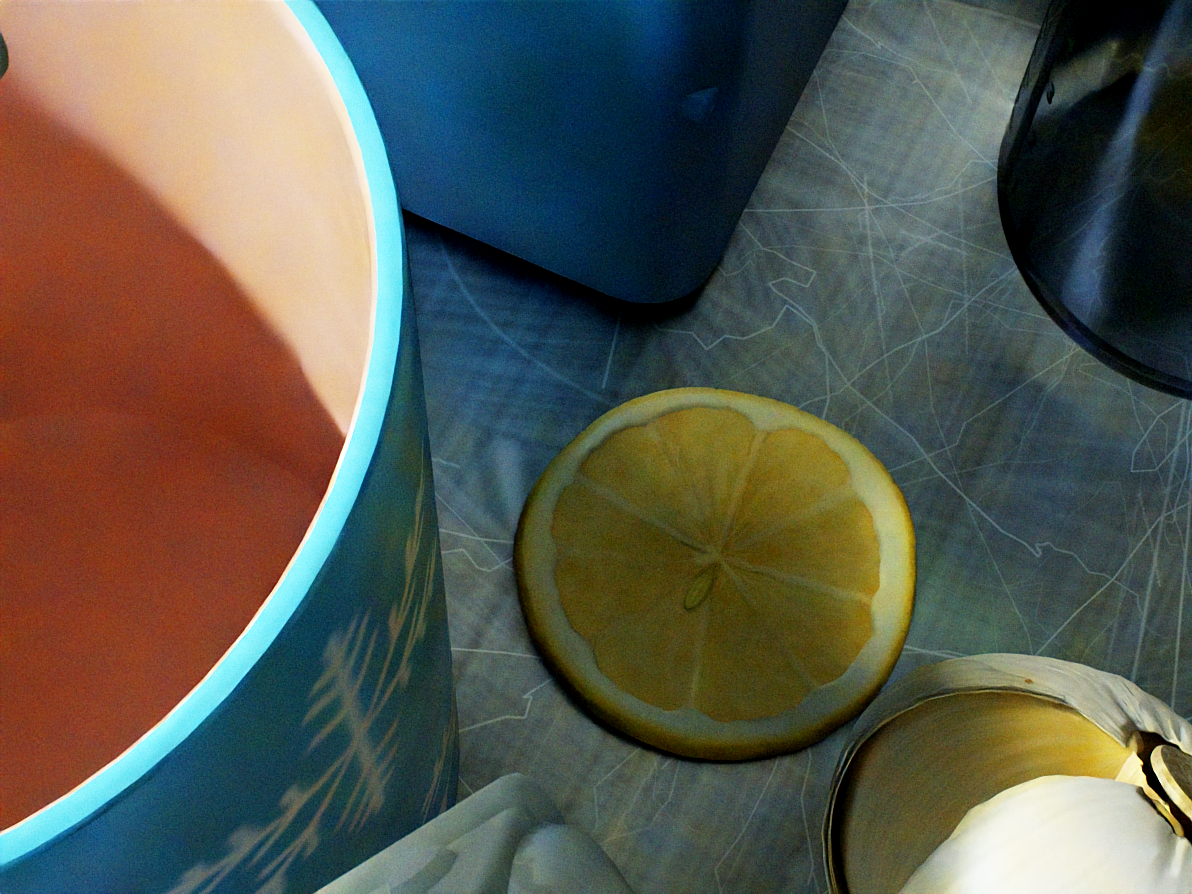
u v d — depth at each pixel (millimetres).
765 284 291
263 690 142
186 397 262
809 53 289
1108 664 269
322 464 255
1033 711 221
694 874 255
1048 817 203
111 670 257
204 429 269
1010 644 269
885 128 303
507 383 283
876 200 297
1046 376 286
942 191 298
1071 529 277
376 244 153
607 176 258
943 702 224
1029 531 276
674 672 263
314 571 142
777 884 255
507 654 266
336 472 145
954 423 283
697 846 257
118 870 145
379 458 147
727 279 291
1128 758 221
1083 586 273
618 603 267
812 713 261
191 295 234
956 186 299
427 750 211
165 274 232
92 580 262
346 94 158
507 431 280
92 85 200
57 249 232
